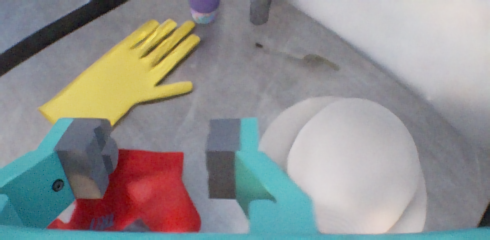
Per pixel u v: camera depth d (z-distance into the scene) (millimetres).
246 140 90
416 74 657
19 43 614
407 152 428
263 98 585
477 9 498
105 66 575
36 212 87
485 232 55
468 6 507
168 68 590
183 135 536
